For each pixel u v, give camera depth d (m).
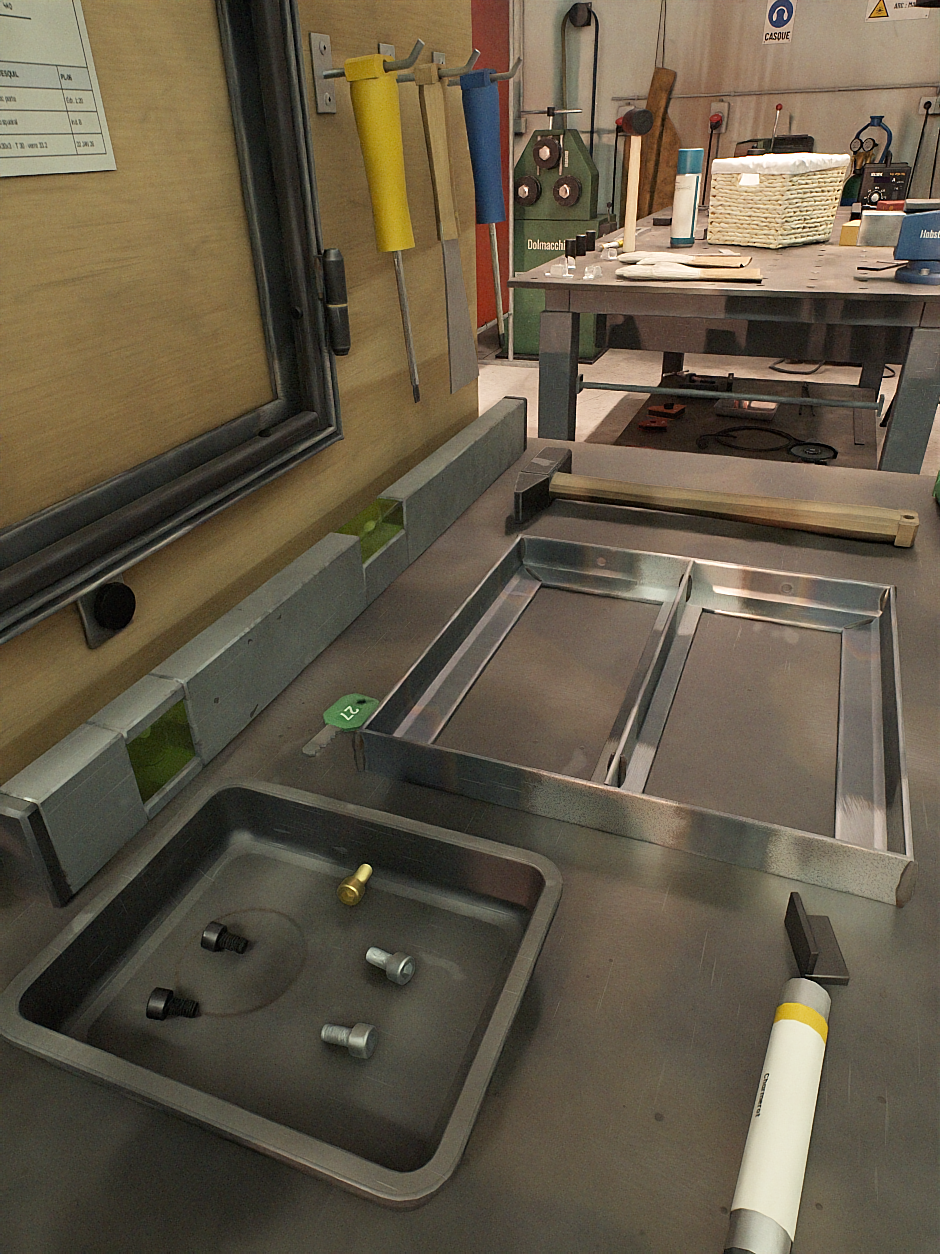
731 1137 0.263
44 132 0.352
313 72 0.515
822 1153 0.258
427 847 0.337
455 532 0.660
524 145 5.405
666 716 0.444
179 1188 0.254
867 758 0.411
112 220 0.393
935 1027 0.293
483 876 0.331
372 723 0.411
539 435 2.150
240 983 0.310
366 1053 0.278
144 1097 0.248
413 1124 0.265
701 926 0.331
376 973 0.312
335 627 0.520
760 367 4.611
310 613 0.489
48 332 0.371
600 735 0.435
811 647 0.504
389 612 0.552
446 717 0.447
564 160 4.363
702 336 2.158
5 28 0.330
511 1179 0.253
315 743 0.432
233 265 0.477
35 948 0.329
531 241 4.610
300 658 0.487
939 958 0.317
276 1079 0.278
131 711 0.373
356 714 0.452
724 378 3.662
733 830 0.349
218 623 0.439
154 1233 0.244
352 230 0.586
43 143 0.353
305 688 0.478
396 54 0.602
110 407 0.410
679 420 3.146
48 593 0.359
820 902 0.340
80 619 0.415
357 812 0.347
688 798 0.393
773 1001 0.302
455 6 0.673
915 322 1.746
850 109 4.725
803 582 0.533
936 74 4.528
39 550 0.377
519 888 0.327
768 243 2.284
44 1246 0.242
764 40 4.716
